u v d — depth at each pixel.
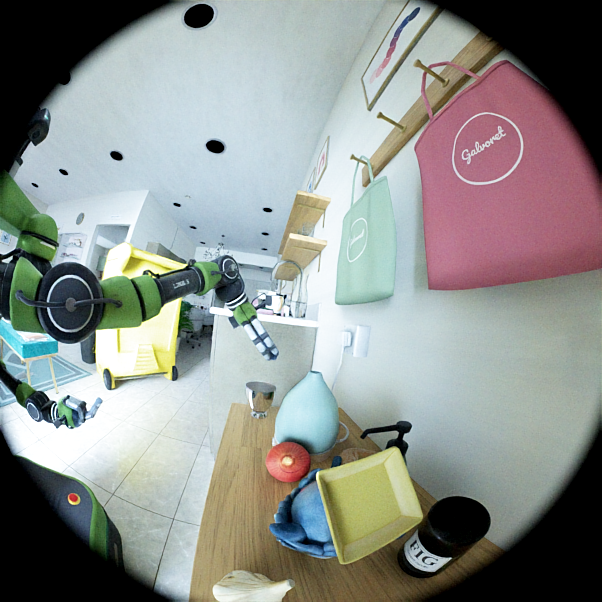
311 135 1.713
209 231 4.861
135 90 0.662
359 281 0.413
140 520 0.220
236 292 0.449
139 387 1.329
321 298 0.959
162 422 0.984
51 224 0.175
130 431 0.731
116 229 3.094
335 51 0.634
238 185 2.816
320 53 0.672
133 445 0.632
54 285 0.094
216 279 0.392
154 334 1.524
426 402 0.255
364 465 0.121
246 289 8.999
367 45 0.445
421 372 0.286
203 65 0.691
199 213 3.815
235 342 0.844
